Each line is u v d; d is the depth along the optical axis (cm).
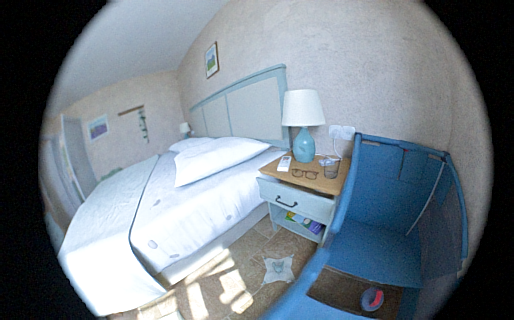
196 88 168.8
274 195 63.8
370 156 57.5
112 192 59.2
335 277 50.6
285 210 97.0
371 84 44.8
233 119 122.6
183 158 78.9
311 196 48.4
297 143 68.5
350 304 30.7
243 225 74.5
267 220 107.6
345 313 17.8
